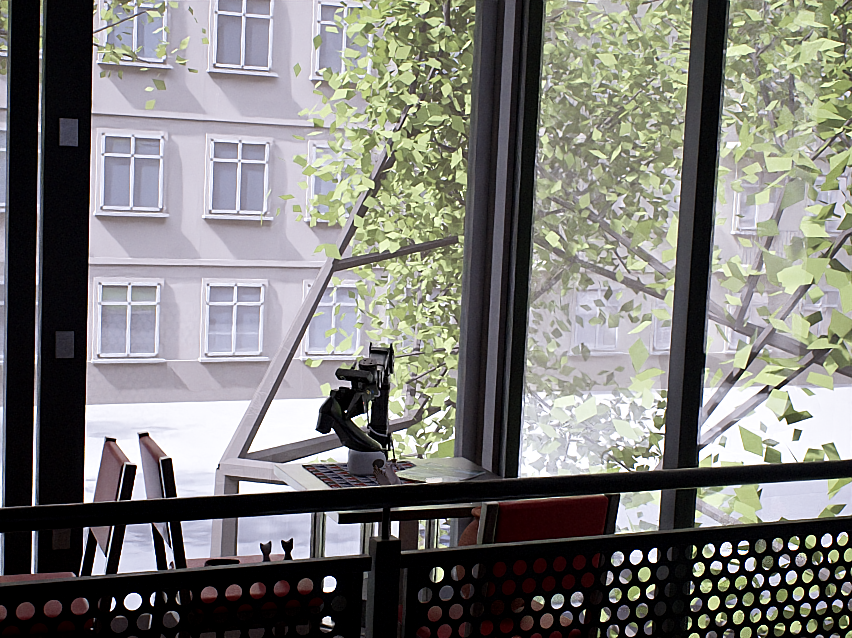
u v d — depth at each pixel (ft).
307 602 8.311
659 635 9.444
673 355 13.682
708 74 13.241
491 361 17.040
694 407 13.628
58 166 14.863
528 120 16.481
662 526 13.865
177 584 7.913
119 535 12.408
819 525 9.878
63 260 15.000
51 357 15.067
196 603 8.016
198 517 7.905
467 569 8.750
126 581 7.785
